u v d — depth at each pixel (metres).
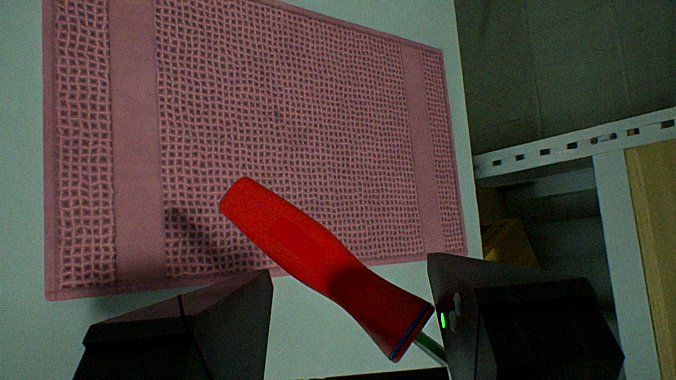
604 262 1.136
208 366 0.124
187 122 0.467
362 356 0.554
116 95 0.429
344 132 0.590
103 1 0.436
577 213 1.187
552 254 1.145
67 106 0.403
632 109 1.113
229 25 0.514
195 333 0.118
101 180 0.410
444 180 0.694
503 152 0.772
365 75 0.629
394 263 0.606
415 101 0.683
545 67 1.266
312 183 0.547
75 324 0.383
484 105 1.391
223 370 0.135
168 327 0.118
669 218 0.667
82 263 0.391
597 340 0.106
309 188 0.544
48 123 0.392
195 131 0.470
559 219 1.218
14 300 0.361
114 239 0.409
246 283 0.170
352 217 0.576
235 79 0.508
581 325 0.109
